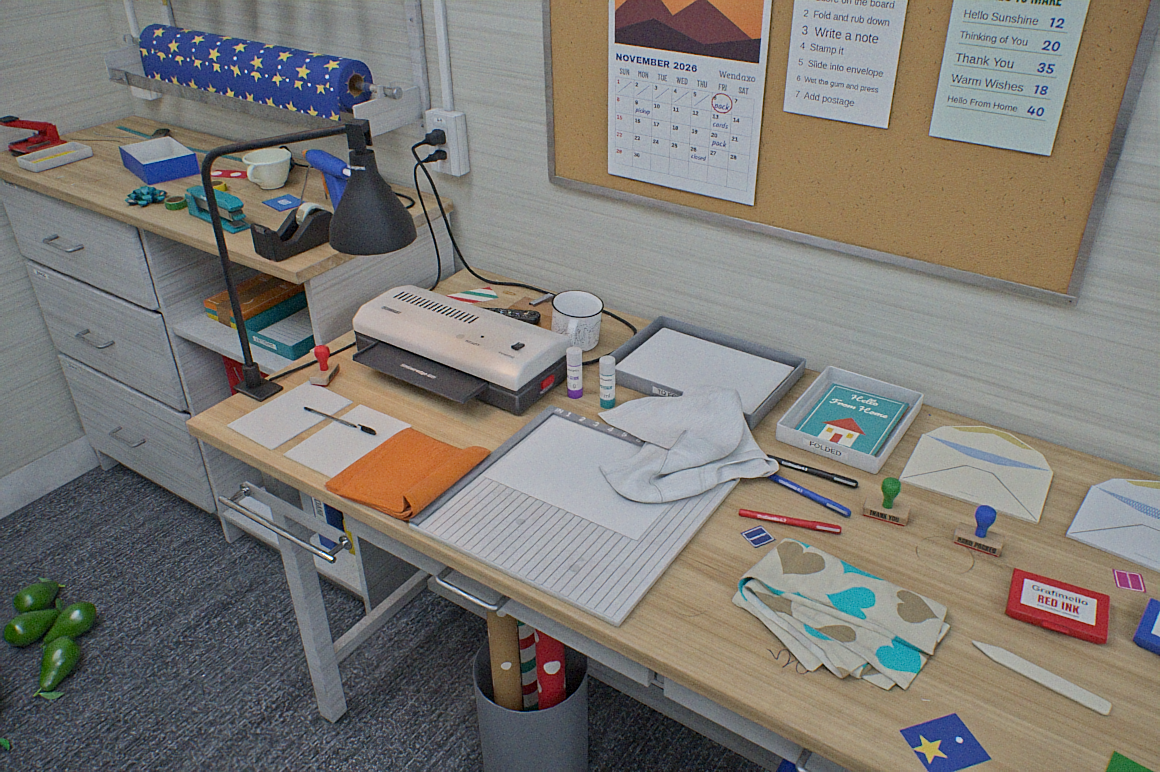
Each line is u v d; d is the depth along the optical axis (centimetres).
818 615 110.9
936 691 103.3
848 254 148.9
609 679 179.9
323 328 173.5
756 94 143.7
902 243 141.8
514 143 177.2
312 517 151.0
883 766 95.4
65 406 252.3
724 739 168.1
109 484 257.3
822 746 98.4
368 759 183.6
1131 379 133.0
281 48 186.2
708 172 154.4
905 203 138.8
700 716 171.5
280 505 155.3
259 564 230.2
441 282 190.2
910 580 117.8
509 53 168.6
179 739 187.8
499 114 176.1
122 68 212.0
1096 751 96.7
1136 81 115.3
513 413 150.0
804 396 148.9
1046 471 135.6
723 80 145.7
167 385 213.3
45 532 240.8
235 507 154.9
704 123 150.8
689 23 144.7
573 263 182.3
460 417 149.1
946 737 98.2
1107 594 115.5
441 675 201.0
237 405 152.5
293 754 184.7
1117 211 124.4
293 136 129.4
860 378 153.6
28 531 241.1
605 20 153.3
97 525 242.9
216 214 140.2
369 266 178.7
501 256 192.5
